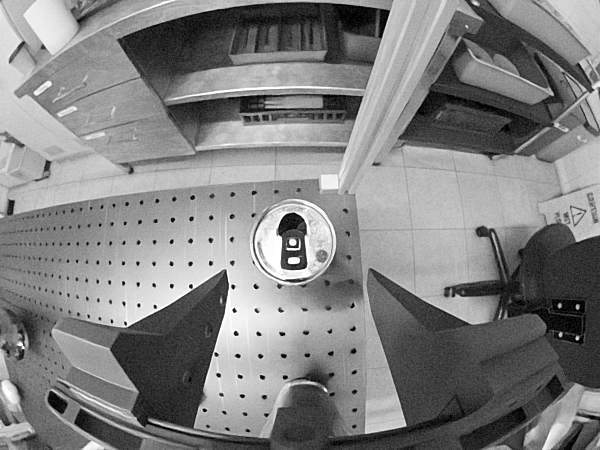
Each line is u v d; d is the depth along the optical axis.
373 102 0.140
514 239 1.115
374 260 1.091
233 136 0.987
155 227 0.293
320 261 0.158
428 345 0.070
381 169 1.178
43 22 0.191
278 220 0.163
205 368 0.091
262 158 1.183
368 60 0.692
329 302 0.278
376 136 0.181
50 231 0.288
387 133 0.171
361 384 0.257
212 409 0.247
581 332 0.289
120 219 0.294
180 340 0.075
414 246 1.104
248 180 1.159
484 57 0.731
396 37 0.091
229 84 0.673
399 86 0.127
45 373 0.230
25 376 0.216
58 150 1.003
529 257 0.631
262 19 0.743
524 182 1.190
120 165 1.048
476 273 1.078
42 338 0.247
